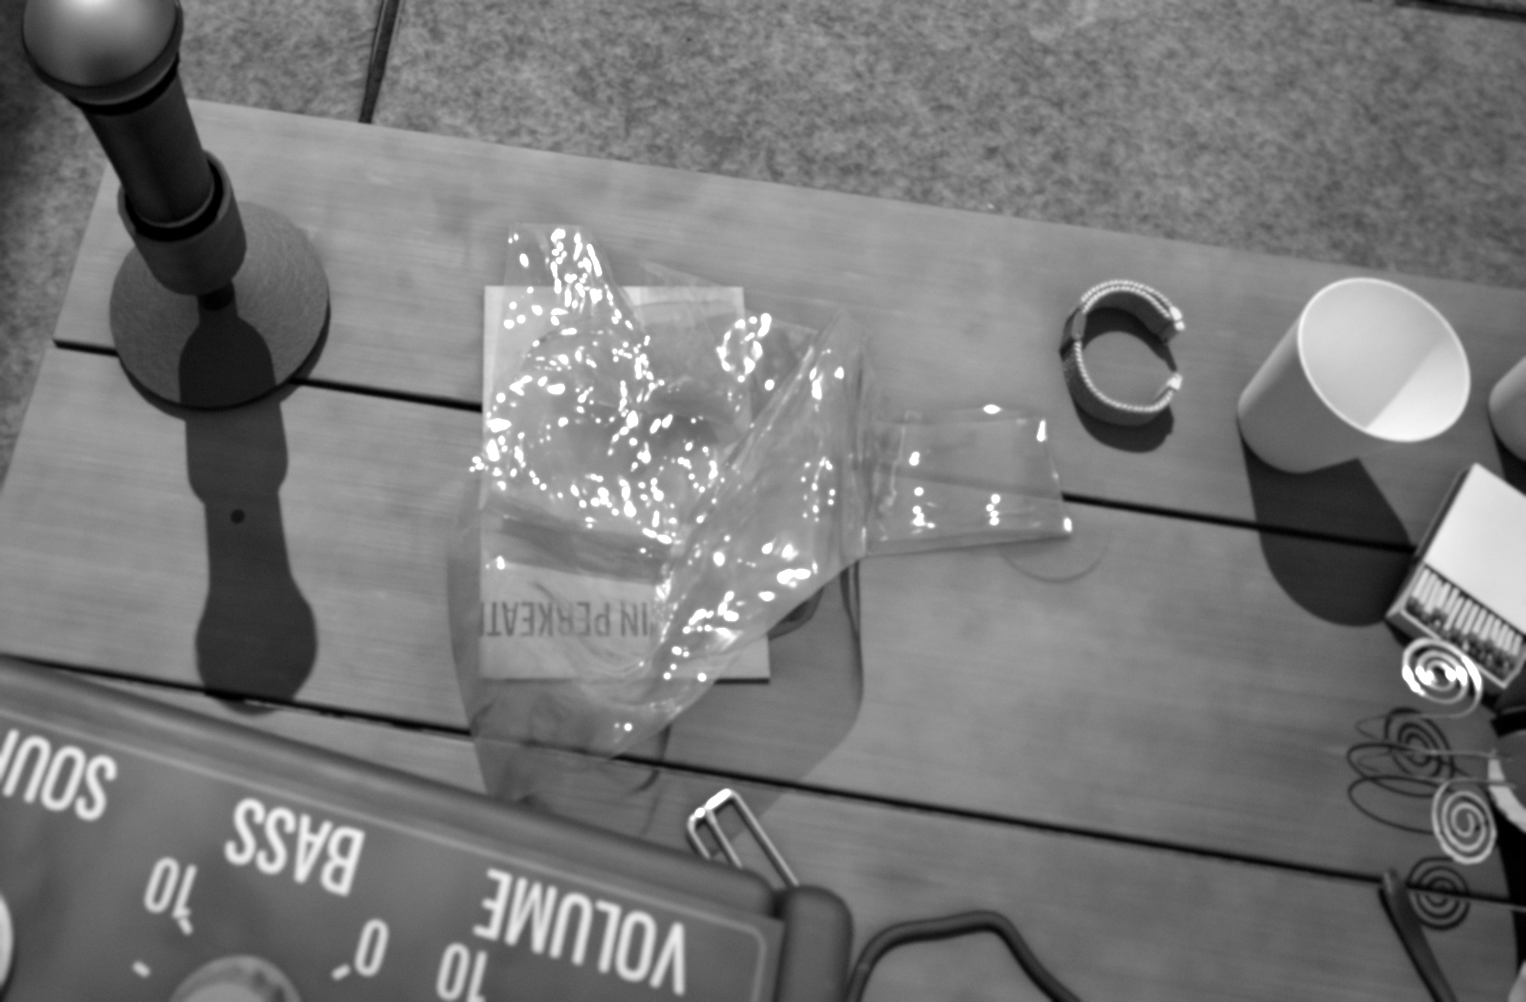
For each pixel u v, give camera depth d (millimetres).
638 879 299
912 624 723
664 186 827
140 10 533
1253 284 808
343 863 298
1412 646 686
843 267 807
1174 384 755
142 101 565
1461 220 1638
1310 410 691
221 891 296
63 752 307
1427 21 1758
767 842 672
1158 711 707
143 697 316
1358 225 1633
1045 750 698
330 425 761
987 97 1696
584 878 298
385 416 764
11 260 1577
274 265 786
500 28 1723
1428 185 1658
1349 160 1670
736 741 696
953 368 783
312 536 735
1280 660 719
